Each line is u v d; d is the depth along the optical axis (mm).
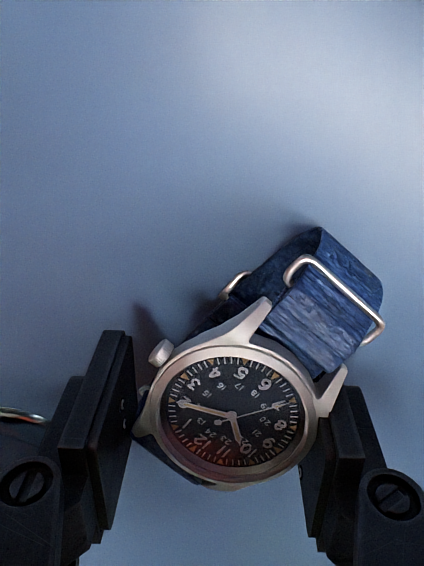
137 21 119
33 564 73
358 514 82
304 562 180
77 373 160
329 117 123
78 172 135
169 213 136
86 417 96
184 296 145
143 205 136
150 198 135
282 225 134
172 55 121
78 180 136
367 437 103
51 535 77
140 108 127
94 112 128
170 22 119
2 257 147
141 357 155
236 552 182
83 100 128
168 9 118
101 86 126
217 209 134
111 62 123
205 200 134
